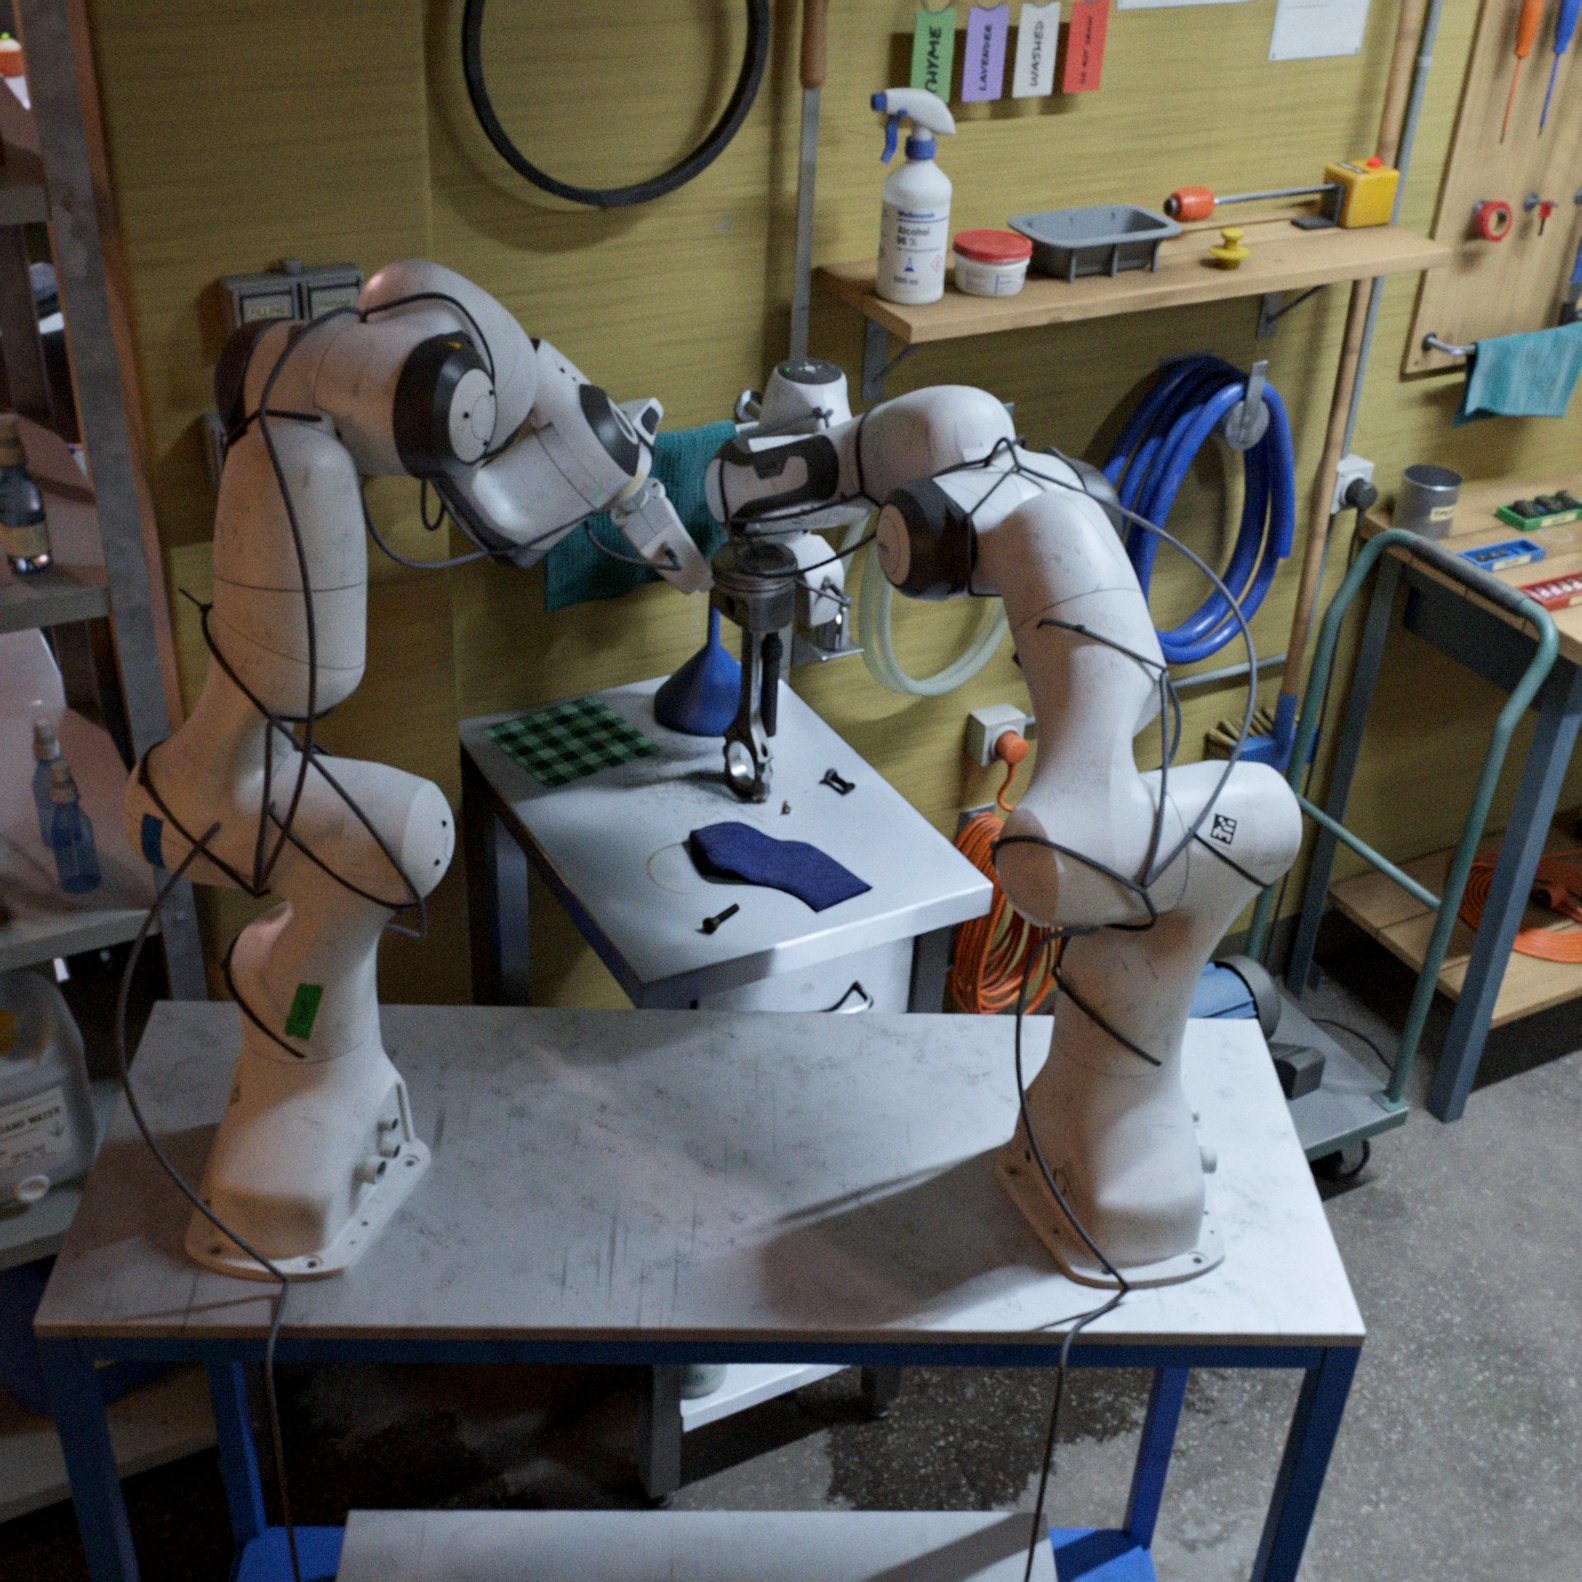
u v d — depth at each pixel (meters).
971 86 2.275
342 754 2.197
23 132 1.753
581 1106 1.788
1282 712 3.022
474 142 2.060
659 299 2.253
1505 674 2.916
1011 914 3.074
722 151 2.144
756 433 2.064
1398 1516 2.554
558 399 1.861
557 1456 2.562
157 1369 2.440
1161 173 2.507
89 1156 2.206
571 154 2.117
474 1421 2.602
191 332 1.885
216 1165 1.609
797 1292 1.615
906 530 1.674
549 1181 1.706
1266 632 3.035
